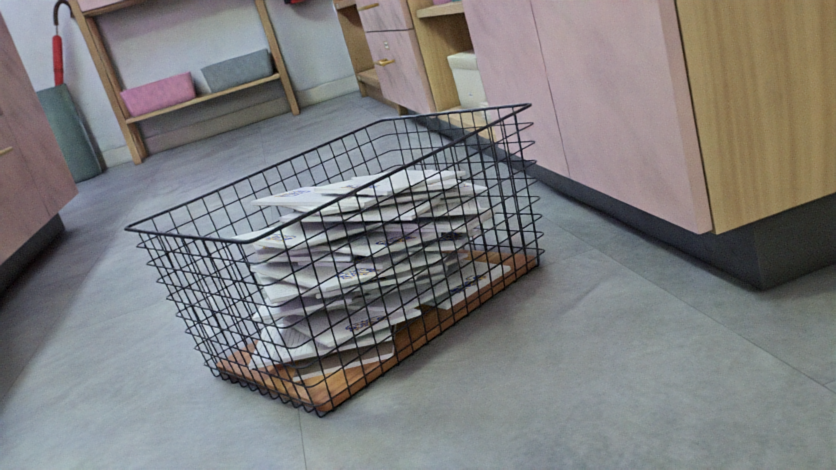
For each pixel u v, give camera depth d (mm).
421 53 1949
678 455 640
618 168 958
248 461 823
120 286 1655
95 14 3665
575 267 1069
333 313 1024
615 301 938
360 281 864
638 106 851
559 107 1086
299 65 4011
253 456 830
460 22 1943
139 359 1205
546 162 1220
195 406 988
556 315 946
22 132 2203
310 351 930
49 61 3754
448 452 736
